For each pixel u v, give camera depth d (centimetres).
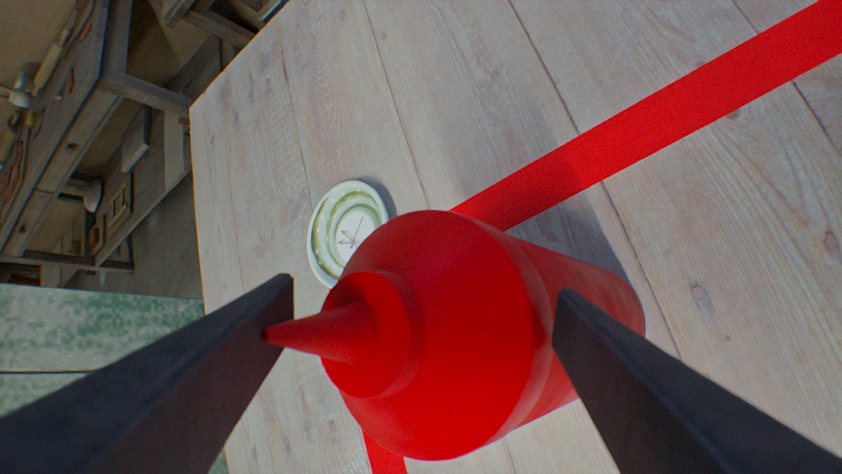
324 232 43.0
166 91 164.4
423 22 42.1
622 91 30.6
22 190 173.7
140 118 241.0
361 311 12.1
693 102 27.8
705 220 26.6
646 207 28.7
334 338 11.2
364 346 11.8
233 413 8.7
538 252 16.9
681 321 26.5
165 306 58.9
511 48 36.2
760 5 26.1
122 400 5.7
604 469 27.4
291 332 10.4
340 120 46.3
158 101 161.8
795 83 24.5
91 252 261.9
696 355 25.7
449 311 12.5
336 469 39.6
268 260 49.3
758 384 23.5
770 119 25.1
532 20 35.5
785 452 5.2
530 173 33.6
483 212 35.3
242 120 57.1
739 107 26.2
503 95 35.9
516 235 33.5
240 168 55.4
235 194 55.1
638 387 7.8
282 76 53.6
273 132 52.6
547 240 32.1
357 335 11.6
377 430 14.1
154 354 7.1
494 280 12.9
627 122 30.1
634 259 28.6
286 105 52.1
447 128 38.5
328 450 40.4
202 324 8.6
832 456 5.1
